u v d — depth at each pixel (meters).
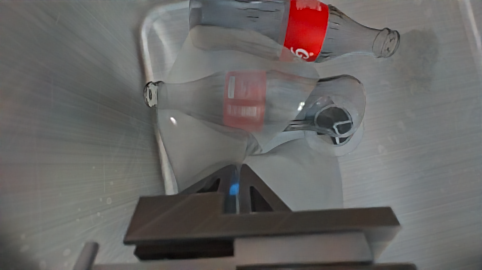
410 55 0.228
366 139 0.220
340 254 0.065
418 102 0.226
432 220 0.217
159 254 0.078
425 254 0.214
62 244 0.088
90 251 0.073
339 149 0.217
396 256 0.213
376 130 0.221
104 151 0.127
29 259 0.074
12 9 0.087
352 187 0.216
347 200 0.215
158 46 0.217
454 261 0.215
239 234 0.069
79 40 0.124
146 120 0.194
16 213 0.073
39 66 0.094
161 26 0.218
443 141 0.224
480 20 0.226
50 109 0.095
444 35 0.233
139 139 0.173
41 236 0.080
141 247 0.078
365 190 0.216
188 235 0.070
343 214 0.072
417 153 0.222
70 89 0.110
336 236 0.069
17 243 0.072
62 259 0.087
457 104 0.228
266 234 0.069
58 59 0.106
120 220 0.128
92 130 0.120
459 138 0.225
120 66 0.167
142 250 0.078
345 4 0.230
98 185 0.116
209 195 0.080
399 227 0.068
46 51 0.100
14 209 0.073
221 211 0.076
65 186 0.095
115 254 0.118
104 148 0.127
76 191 0.100
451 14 0.236
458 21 0.235
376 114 0.223
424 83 0.227
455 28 0.235
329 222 0.070
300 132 0.217
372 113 0.223
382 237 0.073
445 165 0.222
